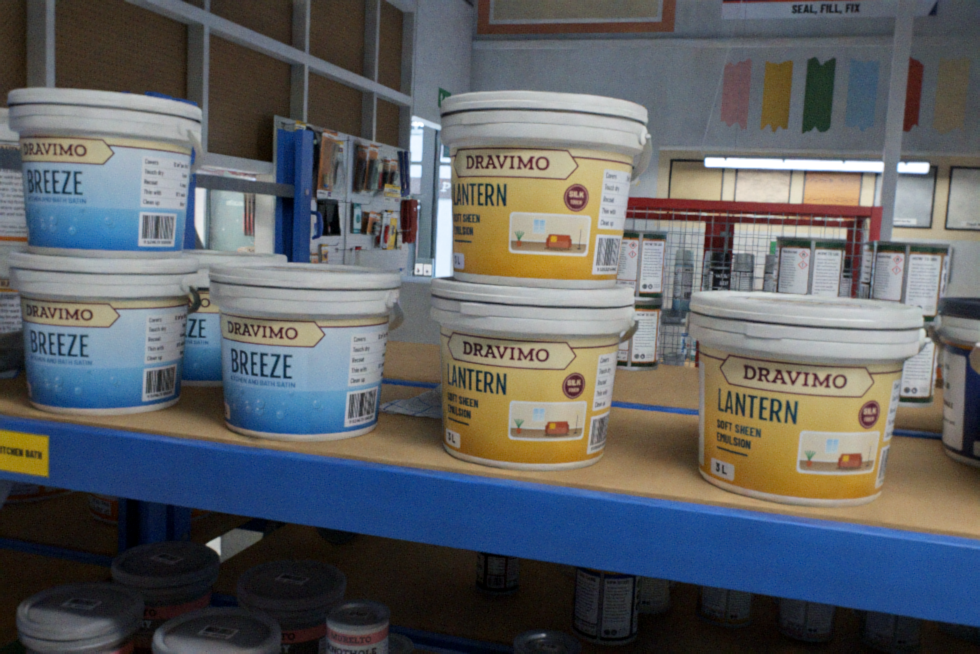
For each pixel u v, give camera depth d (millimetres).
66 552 1552
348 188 5504
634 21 7178
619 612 1357
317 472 876
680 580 786
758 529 763
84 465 953
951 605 726
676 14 7088
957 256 6678
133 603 1131
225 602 1461
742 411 801
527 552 823
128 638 1106
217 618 1095
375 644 1039
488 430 860
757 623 1465
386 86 6194
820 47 6817
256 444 919
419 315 3183
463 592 1531
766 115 6965
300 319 907
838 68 6794
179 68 4022
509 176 829
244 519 1795
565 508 809
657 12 7126
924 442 1080
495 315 831
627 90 7243
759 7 6907
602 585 1352
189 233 1452
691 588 1599
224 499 908
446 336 889
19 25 3155
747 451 802
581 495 805
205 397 1135
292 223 1851
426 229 11948
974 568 719
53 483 966
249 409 933
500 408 852
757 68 6955
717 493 817
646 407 1243
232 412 952
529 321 825
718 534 773
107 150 966
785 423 780
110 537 1622
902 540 732
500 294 827
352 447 919
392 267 3527
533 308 823
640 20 7161
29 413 999
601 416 889
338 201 5363
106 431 951
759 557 765
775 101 6938
